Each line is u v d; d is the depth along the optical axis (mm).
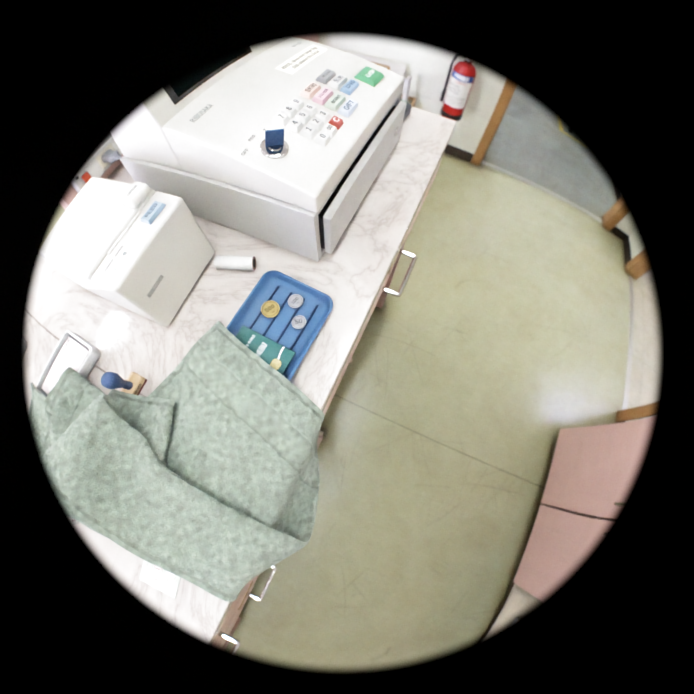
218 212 403
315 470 406
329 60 363
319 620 1009
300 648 967
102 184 320
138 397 347
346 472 1189
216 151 293
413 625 1005
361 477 1184
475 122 1505
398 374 1319
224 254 425
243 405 342
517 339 1384
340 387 1295
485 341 1377
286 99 327
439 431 1246
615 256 1578
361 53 1370
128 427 307
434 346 1363
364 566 1079
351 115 342
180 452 319
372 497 1161
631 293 1497
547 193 1704
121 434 300
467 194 1662
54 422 320
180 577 294
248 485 319
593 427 977
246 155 296
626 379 1331
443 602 1035
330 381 371
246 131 303
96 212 305
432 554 1095
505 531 1122
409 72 1388
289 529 349
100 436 285
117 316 392
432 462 1207
